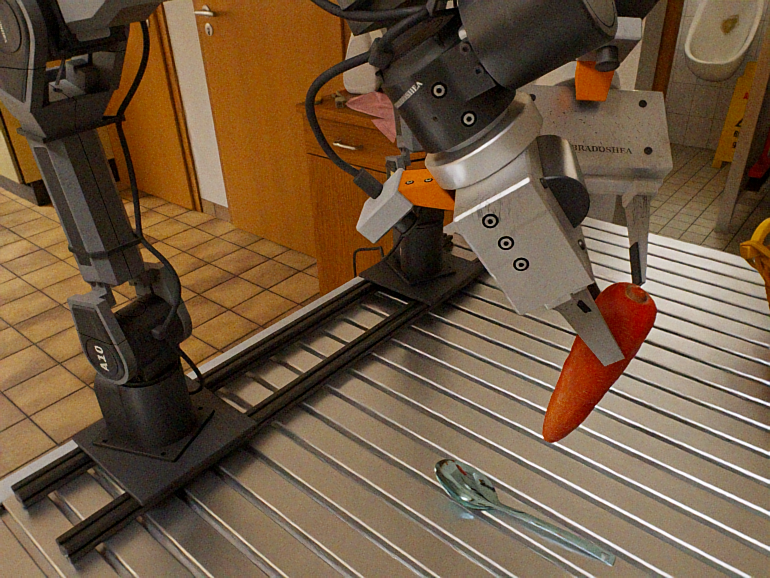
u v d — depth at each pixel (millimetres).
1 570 551
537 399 727
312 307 922
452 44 302
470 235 316
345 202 2123
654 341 819
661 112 479
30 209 3564
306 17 2349
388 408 721
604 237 1089
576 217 336
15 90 449
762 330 834
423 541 565
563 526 588
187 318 613
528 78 299
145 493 588
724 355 789
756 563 536
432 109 315
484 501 600
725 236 3012
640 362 782
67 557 552
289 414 717
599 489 610
